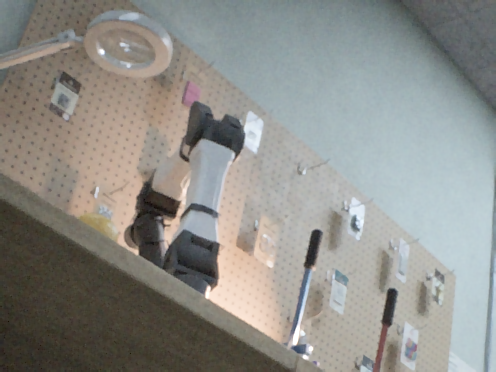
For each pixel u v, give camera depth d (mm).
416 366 2851
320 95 2707
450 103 3378
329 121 2723
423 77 3242
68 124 1908
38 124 1845
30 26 1853
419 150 3128
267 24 2554
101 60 1636
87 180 1932
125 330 1336
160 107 2131
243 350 1334
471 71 3501
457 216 3274
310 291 2483
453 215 3251
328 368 2498
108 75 2014
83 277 1185
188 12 2297
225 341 1312
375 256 2755
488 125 3618
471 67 3477
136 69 1650
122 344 1393
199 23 2325
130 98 2059
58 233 1079
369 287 2707
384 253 2797
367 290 2696
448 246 3186
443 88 3354
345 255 2634
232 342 1312
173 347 1369
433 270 3018
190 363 1421
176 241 1421
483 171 3508
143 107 2088
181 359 1411
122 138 2025
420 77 3224
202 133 1504
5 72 1826
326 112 2718
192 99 2147
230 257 2253
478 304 3303
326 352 2501
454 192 3285
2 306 1328
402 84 3110
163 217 1763
